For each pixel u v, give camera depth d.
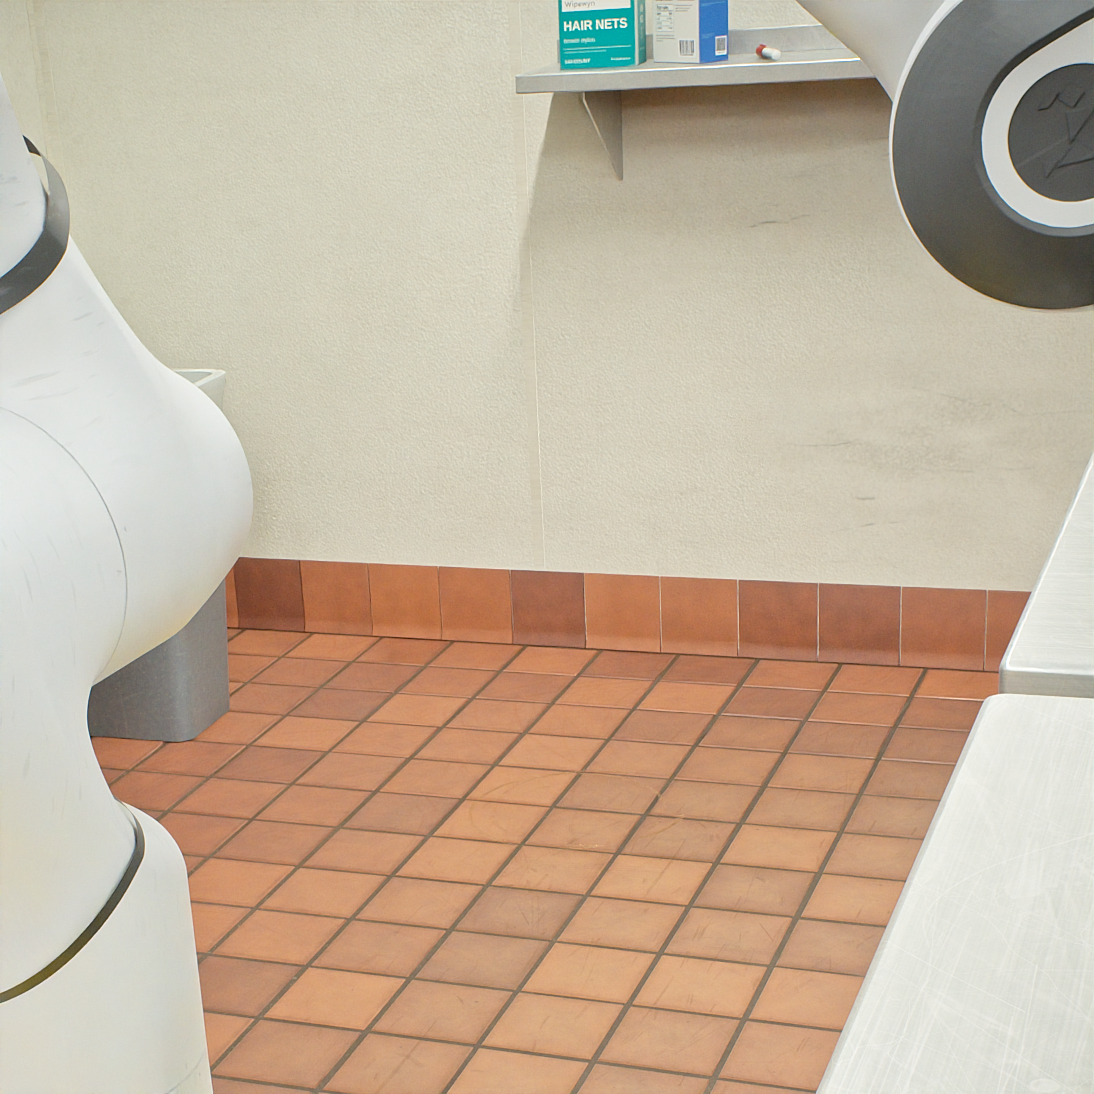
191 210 4.187
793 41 3.662
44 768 0.690
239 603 4.466
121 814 0.734
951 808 1.096
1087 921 0.968
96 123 4.194
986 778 1.129
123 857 0.733
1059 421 3.741
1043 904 0.987
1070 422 3.735
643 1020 2.785
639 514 4.080
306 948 3.045
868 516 3.922
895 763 3.548
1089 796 1.099
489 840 3.364
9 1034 0.741
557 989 2.880
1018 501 3.816
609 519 4.105
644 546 4.099
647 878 3.190
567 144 3.874
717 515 4.024
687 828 3.354
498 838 3.364
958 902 0.994
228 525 0.783
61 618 0.683
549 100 3.858
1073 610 1.377
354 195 4.055
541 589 4.205
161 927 0.759
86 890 0.726
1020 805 1.094
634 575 4.125
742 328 3.880
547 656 4.176
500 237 3.981
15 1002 0.736
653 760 3.630
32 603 0.668
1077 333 3.679
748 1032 2.738
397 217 4.040
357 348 4.166
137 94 4.141
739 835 3.316
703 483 4.012
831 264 3.783
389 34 3.920
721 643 4.109
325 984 2.937
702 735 3.730
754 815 3.384
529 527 4.171
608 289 3.943
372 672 4.155
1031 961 0.936
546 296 3.990
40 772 0.689
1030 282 0.566
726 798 3.456
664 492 4.046
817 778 3.509
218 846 3.411
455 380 4.116
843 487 3.919
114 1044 0.754
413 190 4.010
